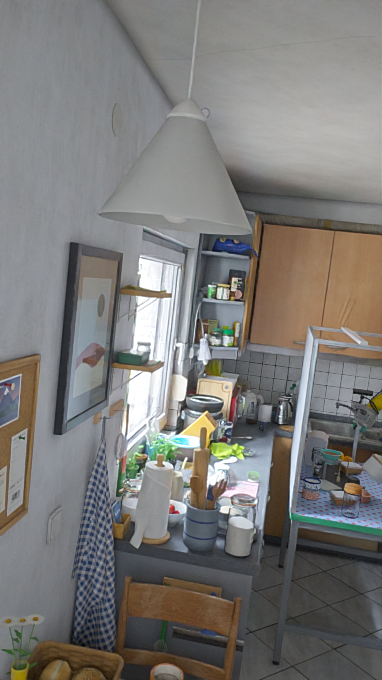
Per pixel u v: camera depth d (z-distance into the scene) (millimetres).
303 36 1659
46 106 1304
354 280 4147
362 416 3260
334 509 2906
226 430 3596
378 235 4093
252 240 3769
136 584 1857
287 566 2828
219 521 2236
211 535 2112
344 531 2766
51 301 1472
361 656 3034
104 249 1750
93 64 1543
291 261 4206
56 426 1596
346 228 4307
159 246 2780
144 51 1904
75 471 1828
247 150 3127
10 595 1456
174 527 2288
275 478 4109
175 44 1818
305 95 2152
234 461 3204
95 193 1684
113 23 1650
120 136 1839
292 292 4225
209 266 3829
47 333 1473
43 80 1274
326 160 3151
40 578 1646
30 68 1209
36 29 1213
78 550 1962
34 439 1478
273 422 4256
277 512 4129
